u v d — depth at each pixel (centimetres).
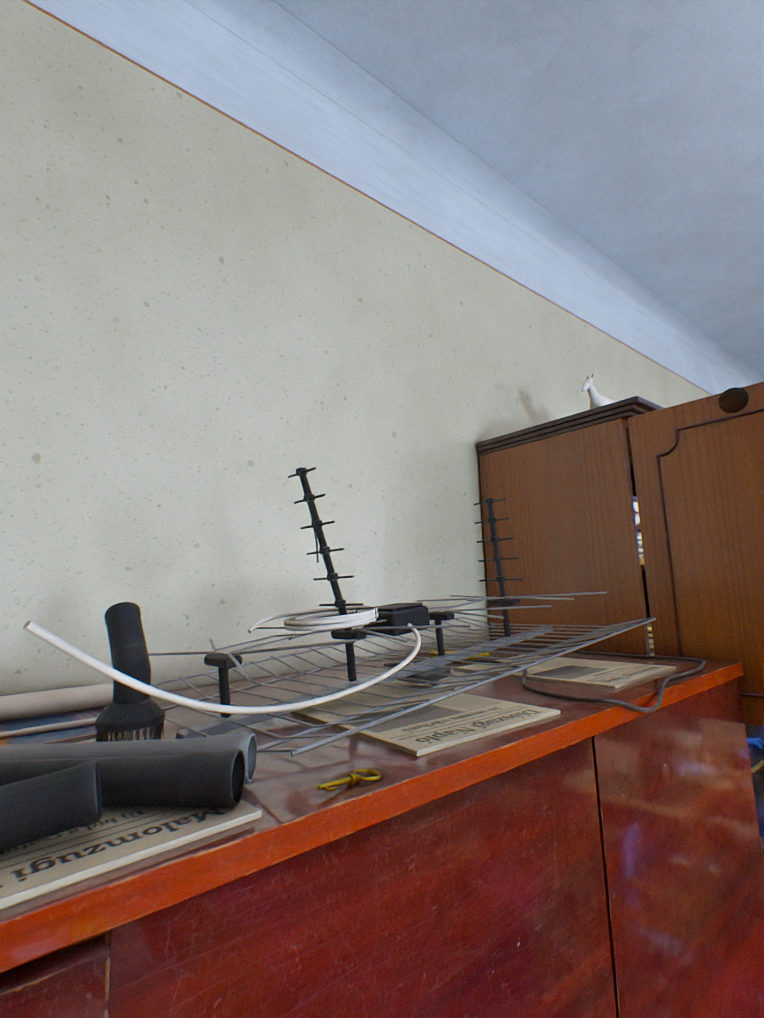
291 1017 36.1
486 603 147.5
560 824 58.1
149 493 93.1
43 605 80.5
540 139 159.7
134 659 56.4
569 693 76.1
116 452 90.5
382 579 124.5
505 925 50.5
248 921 35.2
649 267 227.3
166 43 108.2
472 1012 46.3
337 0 120.0
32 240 86.8
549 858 56.1
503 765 52.0
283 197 122.1
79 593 83.9
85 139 94.8
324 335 124.0
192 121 109.5
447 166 164.4
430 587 134.3
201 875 32.6
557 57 134.8
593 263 219.8
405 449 135.8
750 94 146.8
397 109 147.3
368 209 140.0
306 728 61.7
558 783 59.0
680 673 85.6
